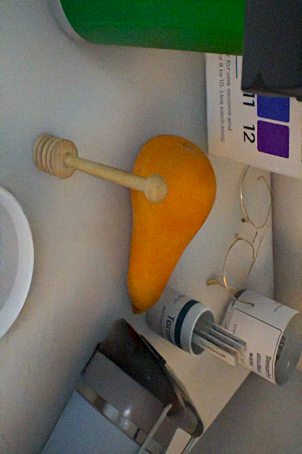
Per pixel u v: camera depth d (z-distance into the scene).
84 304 0.380
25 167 0.317
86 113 0.345
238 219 0.521
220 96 0.427
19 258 0.302
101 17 0.275
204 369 0.530
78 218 0.359
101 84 0.350
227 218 0.504
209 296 0.508
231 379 0.581
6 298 0.302
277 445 0.575
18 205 0.283
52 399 0.374
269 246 0.585
